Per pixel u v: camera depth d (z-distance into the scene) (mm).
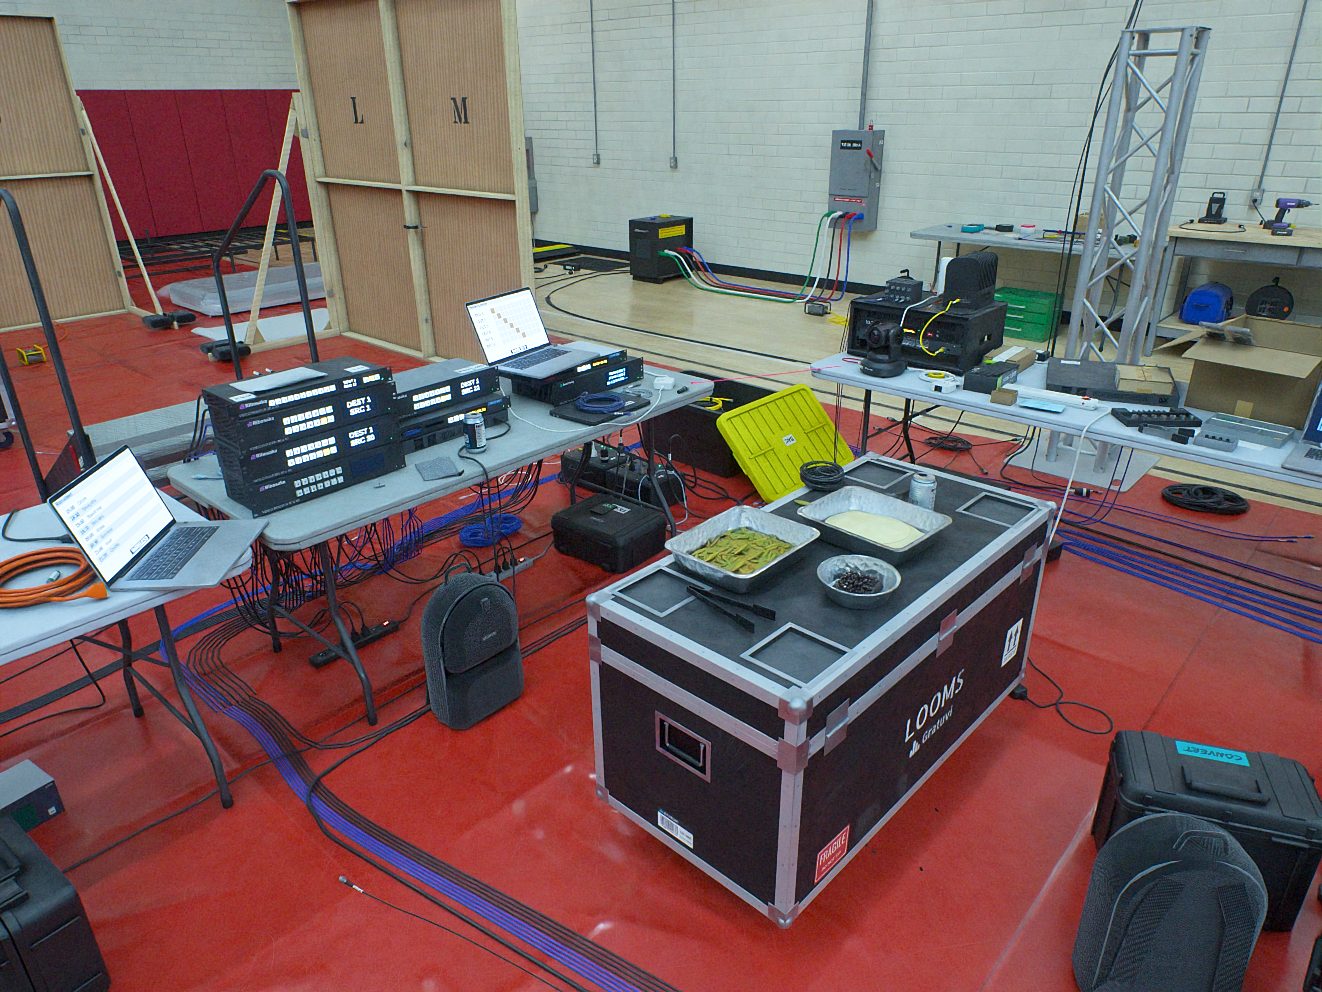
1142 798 2025
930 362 3656
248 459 2361
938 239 7153
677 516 4116
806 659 1822
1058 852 2272
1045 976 1954
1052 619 3278
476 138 5593
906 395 3459
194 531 2328
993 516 2429
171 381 6194
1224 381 3085
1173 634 3179
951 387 3370
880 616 1949
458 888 2183
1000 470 4548
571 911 2123
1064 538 3872
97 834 2362
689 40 9071
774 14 8358
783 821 1795
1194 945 1755
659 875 2218
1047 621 3266
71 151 7677
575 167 10697
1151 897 1708
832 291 8295
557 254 10706
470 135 5623
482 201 5745
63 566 2181
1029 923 2079
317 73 6552
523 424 3096
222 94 12205
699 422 4488
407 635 3225
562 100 10500
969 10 7209
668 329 7432
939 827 2354
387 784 2524
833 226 8412
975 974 1960
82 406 5703
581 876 2218
